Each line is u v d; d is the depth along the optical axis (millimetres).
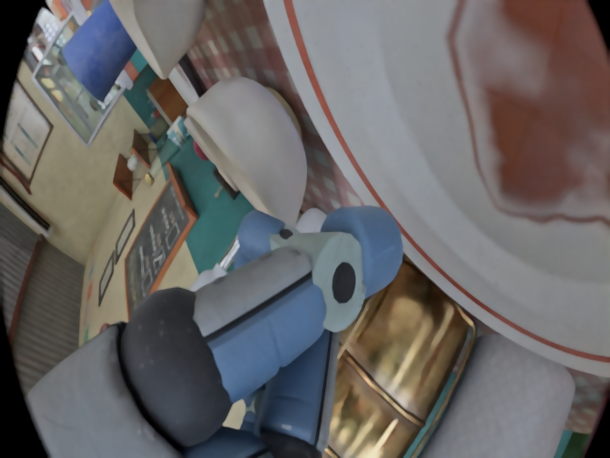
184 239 834
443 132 69
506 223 66
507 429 76
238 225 746
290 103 150
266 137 120
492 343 127
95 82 100
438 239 99
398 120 82
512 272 72
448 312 140
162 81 1299
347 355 154
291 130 136
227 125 110
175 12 70
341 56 70
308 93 93
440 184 88
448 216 92
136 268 923
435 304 143
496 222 71
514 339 79
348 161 111
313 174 216
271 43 112
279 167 129
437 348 134
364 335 156
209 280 289
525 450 59
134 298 824
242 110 114
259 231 69
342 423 129
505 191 59
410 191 97
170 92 1393
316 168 199
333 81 80
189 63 260
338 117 94
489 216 73
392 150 91
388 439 120
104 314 941
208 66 214
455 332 139
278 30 74
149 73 1678
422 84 63
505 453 68
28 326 495
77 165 1290
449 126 65
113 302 934
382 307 160
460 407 122
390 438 120
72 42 67
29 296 607
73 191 1314
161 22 66
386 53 65
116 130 1596
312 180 230
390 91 76
